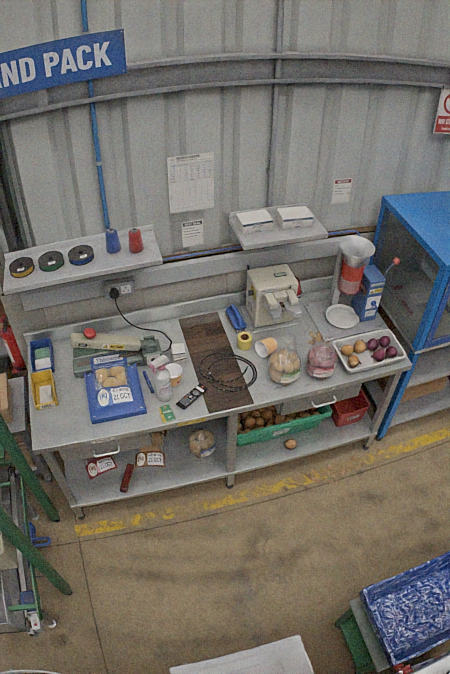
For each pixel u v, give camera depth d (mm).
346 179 2465
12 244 2575
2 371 3226
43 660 2135
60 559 2591
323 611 2410
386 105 2271
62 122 1944
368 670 1933
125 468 2831
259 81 1980
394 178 2616
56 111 1899
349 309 2796
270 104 2131
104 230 2361
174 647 2261
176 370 2444
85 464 2837
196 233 2456
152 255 2225
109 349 2585
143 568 2589
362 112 2272
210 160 2193
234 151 2284
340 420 2985
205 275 2619
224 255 2590
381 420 2930
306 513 2851
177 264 2534
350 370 2444
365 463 3088
